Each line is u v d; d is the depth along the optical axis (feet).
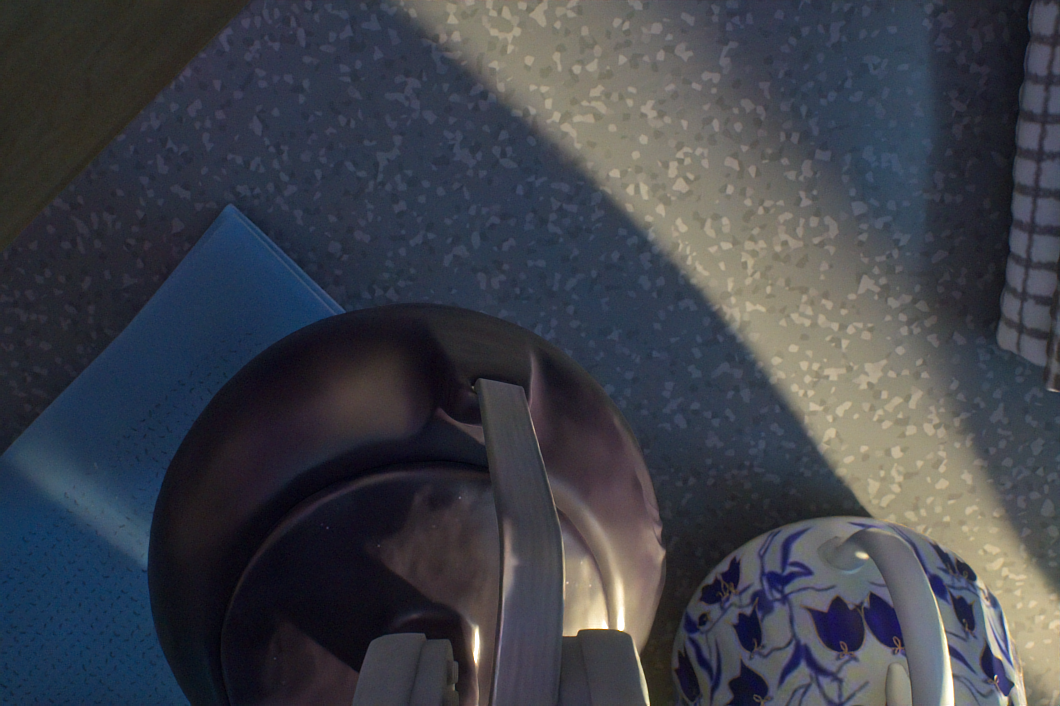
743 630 0.928
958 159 0.958
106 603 1.129
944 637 0.668
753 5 0.929
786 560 0.949
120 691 1.162
